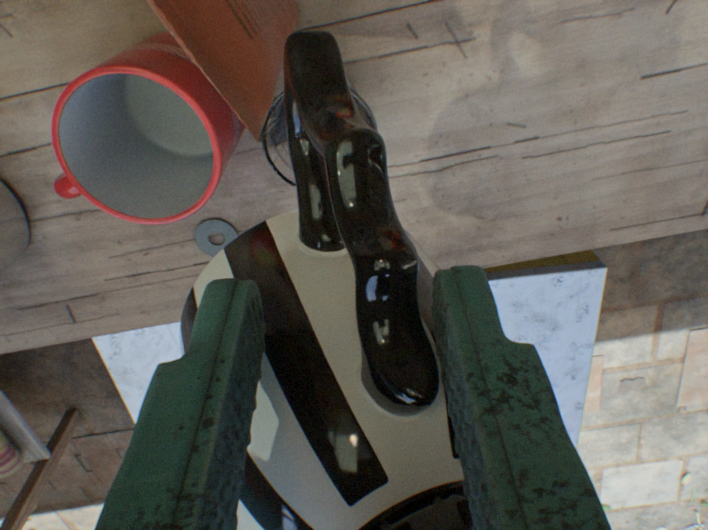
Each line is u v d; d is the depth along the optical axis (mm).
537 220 387
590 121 348
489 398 87
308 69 124
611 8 311
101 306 423
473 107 342
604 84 335
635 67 330
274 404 119
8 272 404
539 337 624
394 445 110
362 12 310
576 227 391
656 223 390
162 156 340
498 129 350
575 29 317
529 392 86
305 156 144
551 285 584
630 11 312
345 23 314
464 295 107
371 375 110
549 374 657
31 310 424
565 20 315
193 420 85
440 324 111
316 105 121
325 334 124
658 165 365
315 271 140
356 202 111
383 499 108
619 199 379
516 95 338
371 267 103
